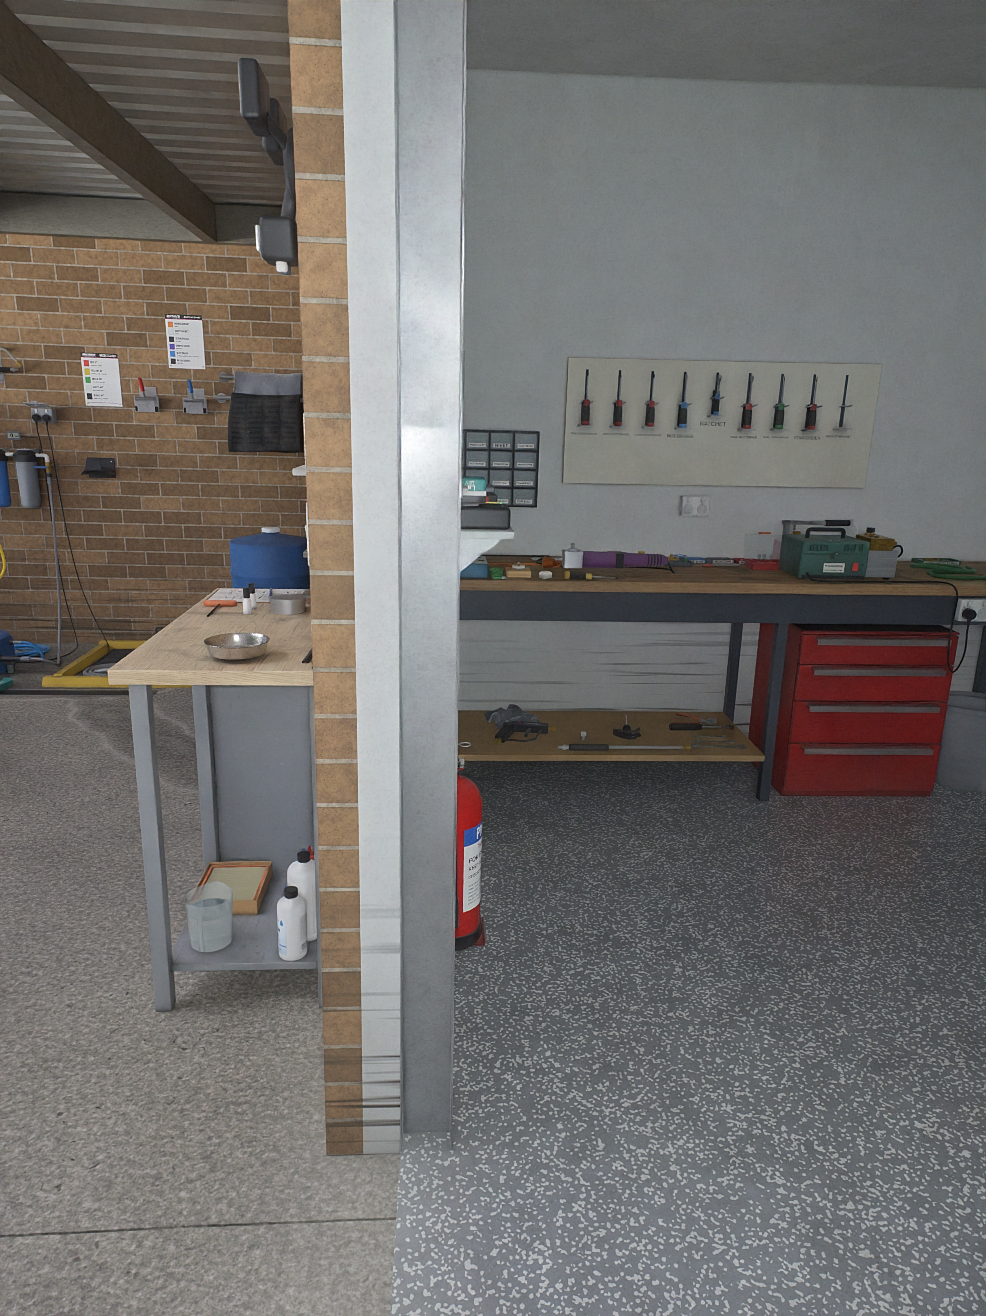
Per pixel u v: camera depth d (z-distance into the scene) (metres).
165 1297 1.550
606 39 3.075
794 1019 2.291
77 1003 2.290
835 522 3.740
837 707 3.508
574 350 3.634
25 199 5.001
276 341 5.335
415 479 1.539
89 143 3.306
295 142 1.346
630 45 3.119
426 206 1.427
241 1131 1.896
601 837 3.252
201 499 5.554
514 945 2.573
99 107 3.402
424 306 1.466
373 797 1.634
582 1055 2.139
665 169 3.478
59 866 2.964
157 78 3.220
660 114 3.427
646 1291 1.577
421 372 1.493
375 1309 1.534
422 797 1.698
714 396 3.646
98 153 3.429
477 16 2.925
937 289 3.653
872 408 3.747
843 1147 1.897
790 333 3.665
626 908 2.783
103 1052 2.119
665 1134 1.914
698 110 3.431
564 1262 1.624
